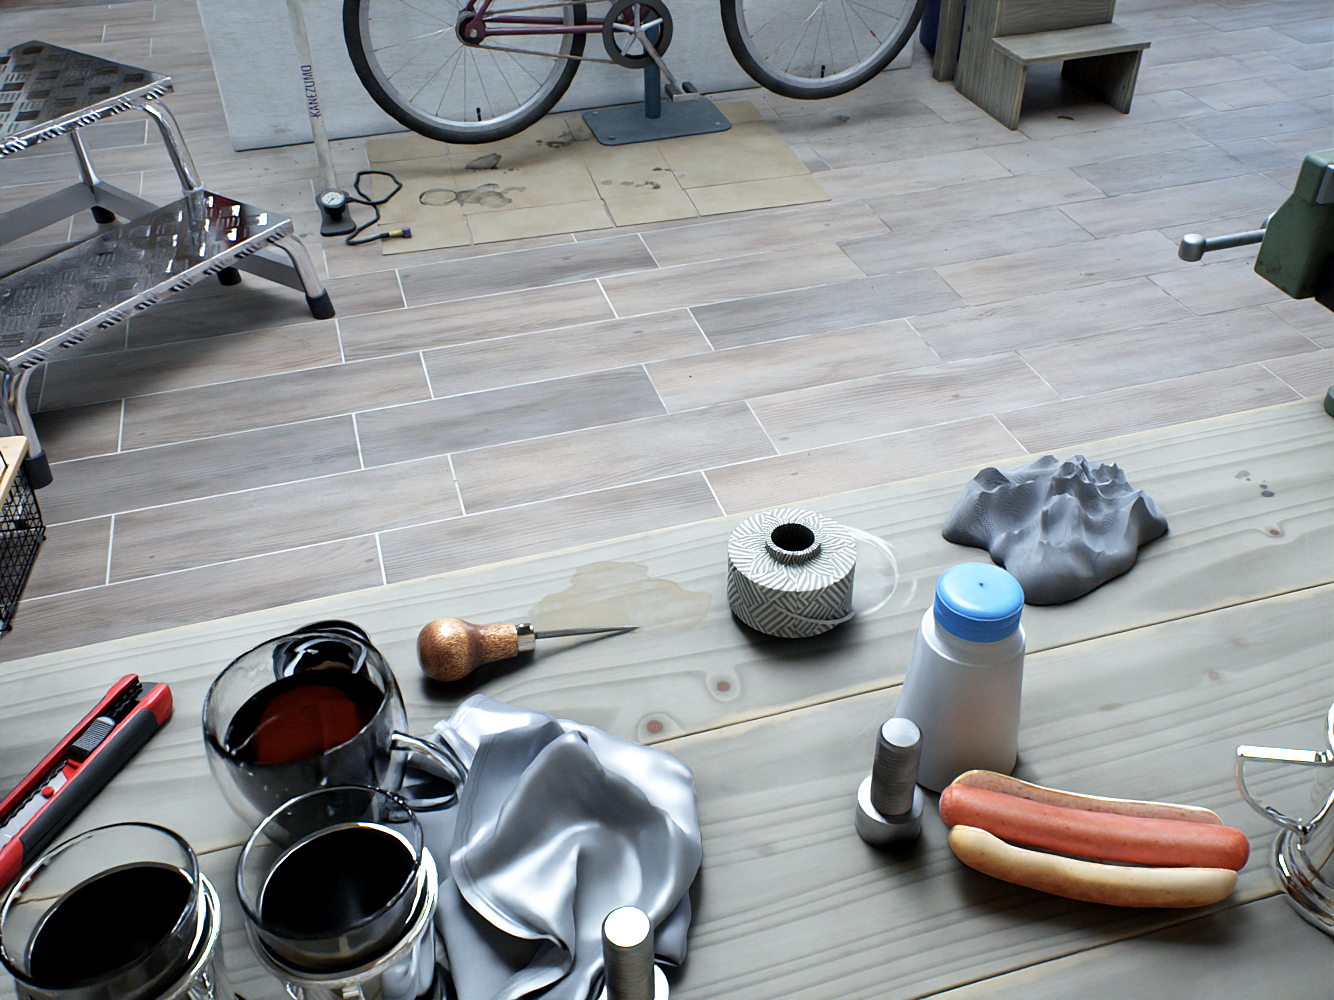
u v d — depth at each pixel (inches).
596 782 21.35
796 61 151.47
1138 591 27.81
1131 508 28.37
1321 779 20.49
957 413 95.95
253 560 83.65
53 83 100.73
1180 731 24.60
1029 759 24.10
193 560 83.78
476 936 20.40
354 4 117.77
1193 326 105.50
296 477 90.95
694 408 97.19
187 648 26.93
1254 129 138.53
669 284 113.21
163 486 90.37
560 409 97.39
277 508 88.09
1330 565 28.39
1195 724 24.74
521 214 125.06
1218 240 36.85
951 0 146.48
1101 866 20.81
